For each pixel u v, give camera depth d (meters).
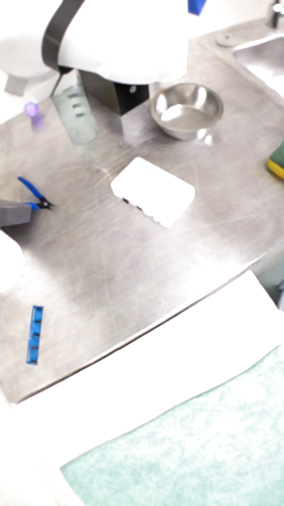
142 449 0.401
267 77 0.819
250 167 0.528
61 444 0.418
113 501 0.373
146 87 0.588
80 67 0.164
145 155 0.563
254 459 0.375
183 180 0.532
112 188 0.516
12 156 0.610
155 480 0.381
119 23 0.127
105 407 0.435
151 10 0.126
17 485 0.318
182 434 0.403
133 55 0.142
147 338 0.468
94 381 0.452
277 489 0.351
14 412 0.431
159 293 0.463
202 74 0.641
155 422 0.414
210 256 0.474
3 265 0.453
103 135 0.596
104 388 0.446
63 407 0.441
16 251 0.494
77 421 0.430
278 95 0.590
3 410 0.406
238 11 0.685
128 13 0.125
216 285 0.456
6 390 0.431
